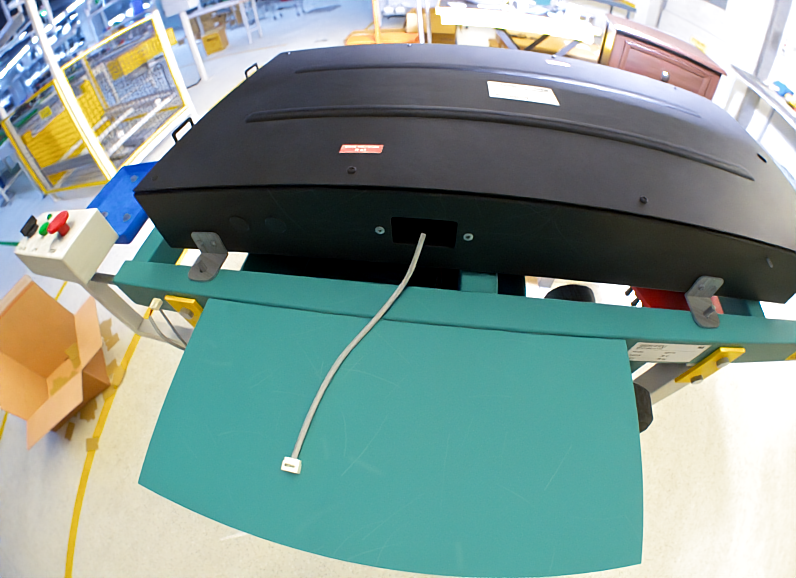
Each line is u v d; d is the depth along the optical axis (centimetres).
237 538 79.5
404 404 26.3
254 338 30.4
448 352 28.8
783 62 127.8
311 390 27.2
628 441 22.6
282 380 27.8
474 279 34.5
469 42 342.3
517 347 28.6
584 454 22.6
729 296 29.5
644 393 33.5
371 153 29.6
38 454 85.4
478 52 48.6
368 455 23.9
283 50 368.3
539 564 18.0
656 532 70.6
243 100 41.2
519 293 38.6
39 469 81.2
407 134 31.4
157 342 122.0
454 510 21.1
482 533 19.9
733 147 33.0
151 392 108.6
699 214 23.9
